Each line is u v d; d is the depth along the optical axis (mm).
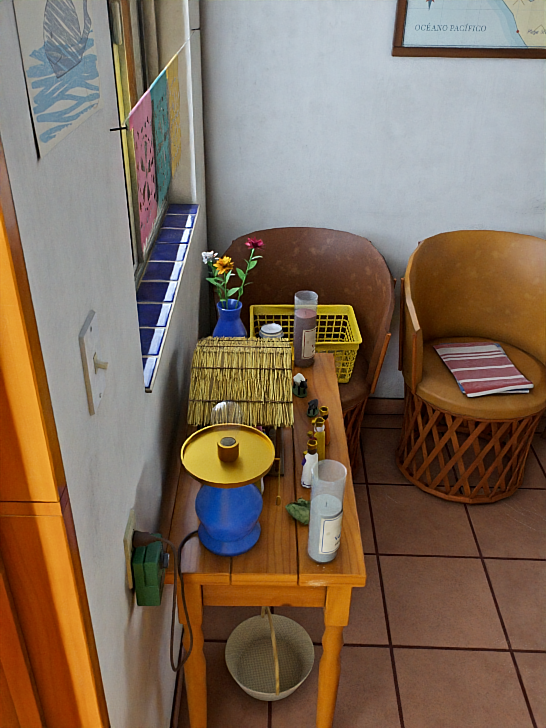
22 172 596
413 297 2210
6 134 559
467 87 2194
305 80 2182
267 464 1219
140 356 1172
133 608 1150
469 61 2154
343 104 2220
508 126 2259
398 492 2478
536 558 2230
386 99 2213
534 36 2109
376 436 2751
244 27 2101
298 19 2090
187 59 1854
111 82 928
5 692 897
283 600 1352
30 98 611
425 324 2481
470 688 1840
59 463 717
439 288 2446
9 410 656
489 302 2494
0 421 663
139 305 1494
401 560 2208
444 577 2153
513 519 2375
